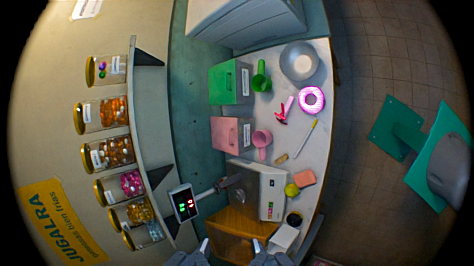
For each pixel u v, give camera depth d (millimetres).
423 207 383
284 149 582
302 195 550
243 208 695
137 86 471
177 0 469
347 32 774
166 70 552
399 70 540
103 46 307
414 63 400
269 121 611
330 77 391
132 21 360
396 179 678
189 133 698
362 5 544
